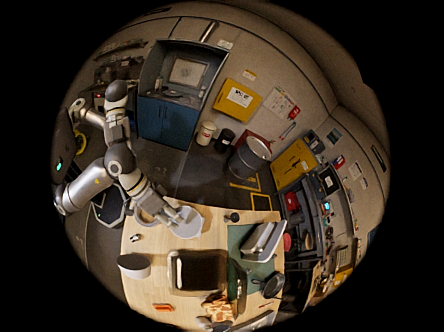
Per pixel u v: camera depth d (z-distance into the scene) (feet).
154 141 4.849
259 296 0.510
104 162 0.316
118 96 0.376
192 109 3.454
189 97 3.896
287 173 6.214
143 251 0.640
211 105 5.231
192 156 5.545
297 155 5.710
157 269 0.560
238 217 1.252
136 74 2.817
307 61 1.938
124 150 0.411
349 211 1.791
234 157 4.969
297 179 4.992
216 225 1.313
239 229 1.393
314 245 3.033
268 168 8.413
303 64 2.246
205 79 3.649
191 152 5.686
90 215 1.095
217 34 1.830
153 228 0.909
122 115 0.493
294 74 3.023
